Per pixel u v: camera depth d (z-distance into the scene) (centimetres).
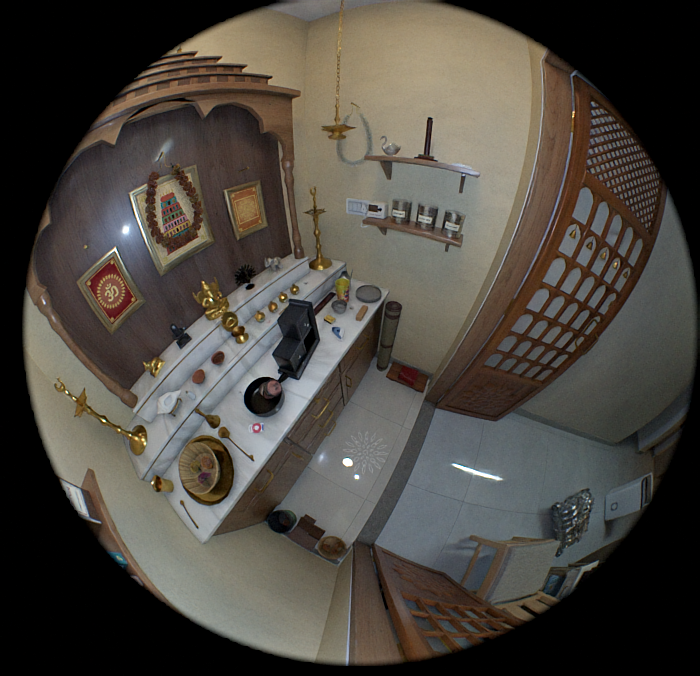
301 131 68.3
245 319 81.8
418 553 66.7
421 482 103.5
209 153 39.6
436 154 58.4
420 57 23.3
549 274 64.0
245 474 48.2
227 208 59.9
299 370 77.2
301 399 70.5
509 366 109.8
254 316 86.0
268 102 37.1
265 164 64.0
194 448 47.0
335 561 61.6
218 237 63.5
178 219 43.4
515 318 66.8
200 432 55.3
